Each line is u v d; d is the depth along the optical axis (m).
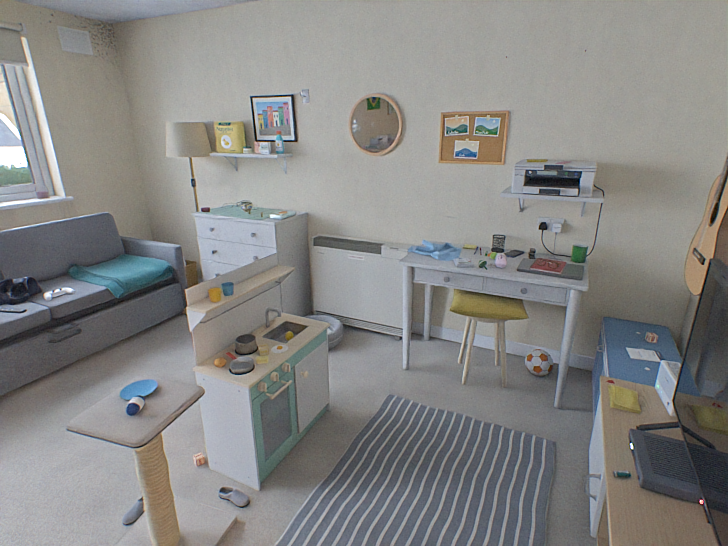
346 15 2.745
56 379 2.649
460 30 2.476
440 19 2.507
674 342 2.238
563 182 2.296
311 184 3.234
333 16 2.785
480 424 2.206
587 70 2.264
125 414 1.334
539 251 2.636
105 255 3.422
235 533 1.638
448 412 2.296
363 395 2.464
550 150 2.448
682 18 2.044
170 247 3.363
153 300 3.213
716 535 1.044
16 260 2.902
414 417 2.266
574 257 2.427
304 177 3.244
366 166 2.988
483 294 2.400
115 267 3.273
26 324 2.529
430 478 1.876
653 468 1.287
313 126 3.083
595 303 2.580
